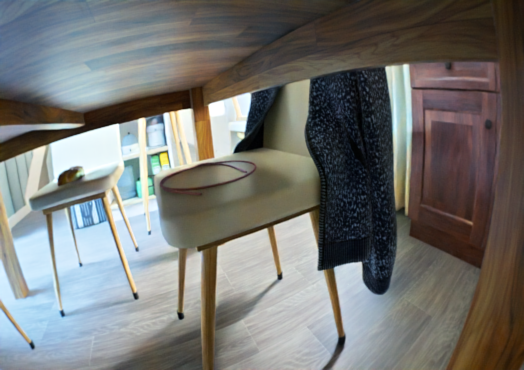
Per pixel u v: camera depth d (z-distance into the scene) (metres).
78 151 1.112
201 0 0.258
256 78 0.605
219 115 3.157
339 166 0.462
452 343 0.473
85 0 0.174
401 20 0.217
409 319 0.630
